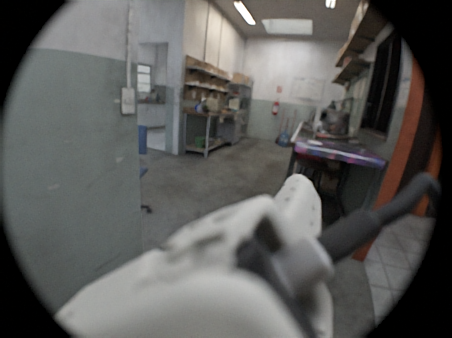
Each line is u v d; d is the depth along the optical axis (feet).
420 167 7.618
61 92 2.070
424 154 7.415
